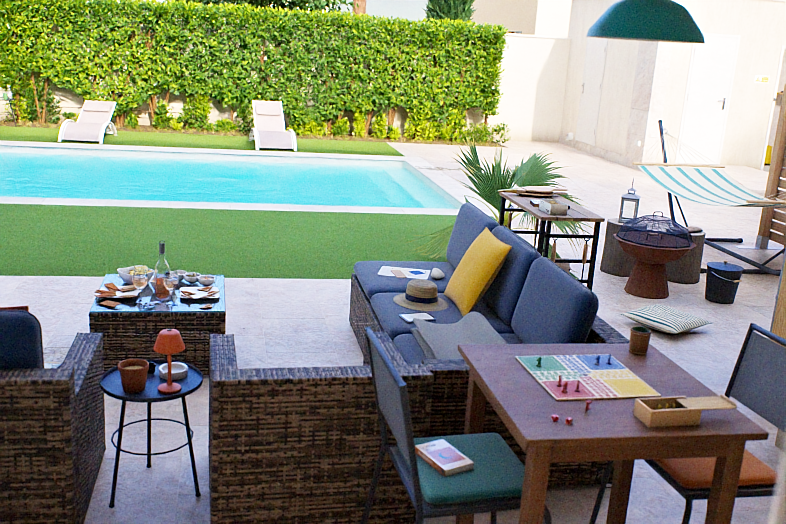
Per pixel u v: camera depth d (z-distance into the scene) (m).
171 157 12.497
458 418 3.379
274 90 15.085
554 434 2.384
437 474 2.646
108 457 3.580
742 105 13.612
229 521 2.941
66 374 2.770
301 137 15.189
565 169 13.201
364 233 7.982
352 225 8.290
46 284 5.834
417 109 15.820
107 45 14.966
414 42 15.398
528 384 2.726
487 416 3.401
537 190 5.079
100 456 3.506
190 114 14.970
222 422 2.838
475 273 4.337
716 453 2.516
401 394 2.355
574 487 3.590
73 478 2.845
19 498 2.800
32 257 6.452
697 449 2.499
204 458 3.625
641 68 13.567
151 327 4.314
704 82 13.376
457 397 3.352
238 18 14.623
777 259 8.052
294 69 15.445
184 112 14.927
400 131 16.342
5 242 6.833
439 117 15.650
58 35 14.390
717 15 13.134
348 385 2.904
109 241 7.088
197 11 14.751
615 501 3.247
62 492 2.821
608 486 3.601
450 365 3.364
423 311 4.373
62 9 14.208
